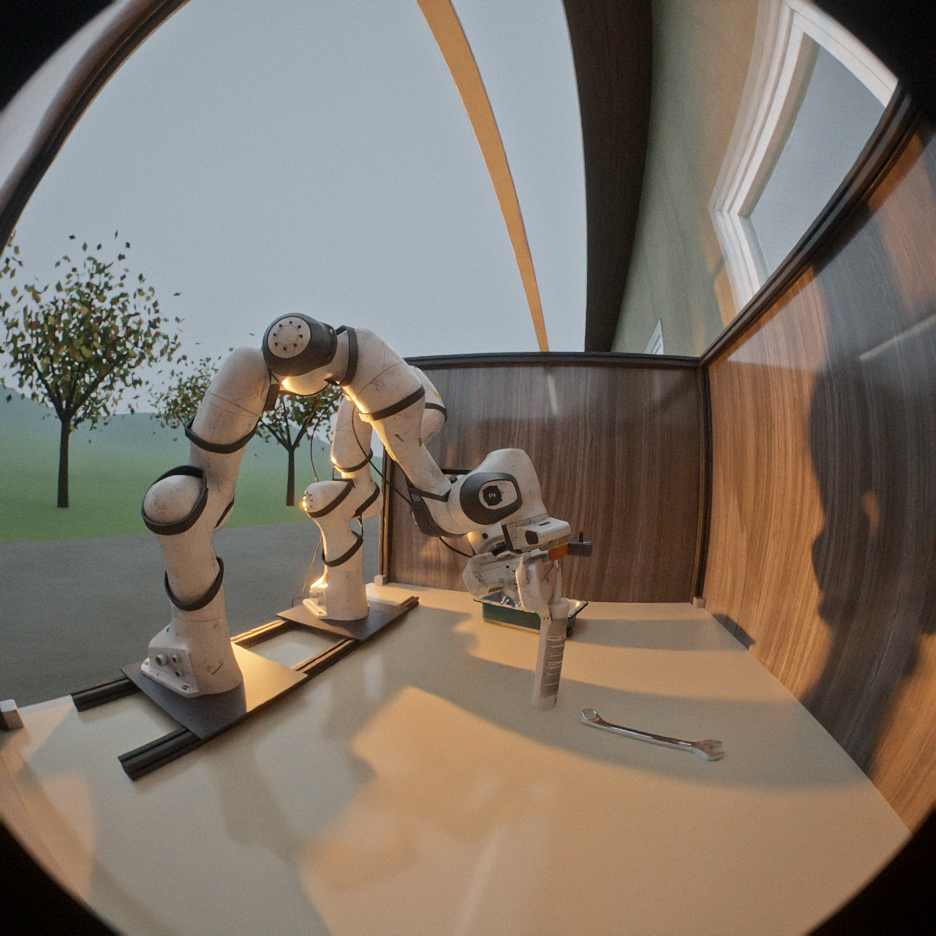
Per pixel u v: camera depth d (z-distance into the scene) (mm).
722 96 578
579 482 1380
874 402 345
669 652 829
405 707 622
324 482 978
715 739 428
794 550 613
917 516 234
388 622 995
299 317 511
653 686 667
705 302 1391
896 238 183
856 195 220
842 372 434
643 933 101
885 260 231
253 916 107
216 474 572
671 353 2106
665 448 1296
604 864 227
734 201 891
